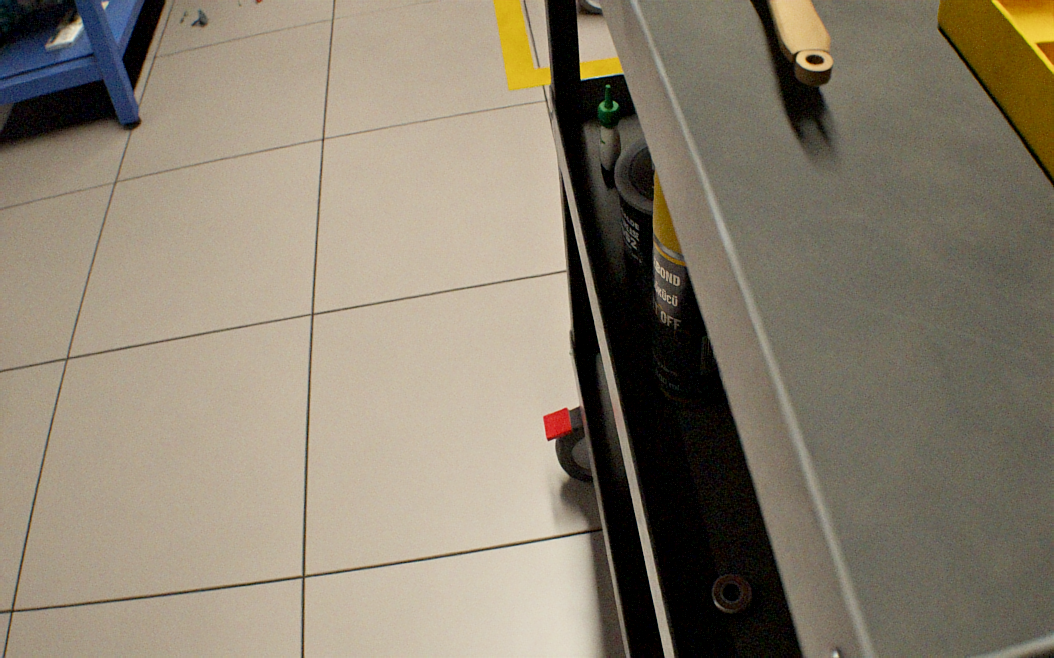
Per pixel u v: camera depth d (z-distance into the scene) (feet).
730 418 2.331
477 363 4.687
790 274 1.126
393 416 4.518
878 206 1.191
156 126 6.337
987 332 1.041
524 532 4.054
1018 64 1.228
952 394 0.990
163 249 5.465
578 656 3.667
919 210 1.181
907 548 0.879
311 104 6.286
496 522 4.098
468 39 6.630
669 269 2.073
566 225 3.330
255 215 5.580
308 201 5.615
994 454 0.935
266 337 4.920
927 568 0.862
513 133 5.862
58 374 4.883
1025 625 0.811
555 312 4.861
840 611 0.710
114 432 4.587
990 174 1.217
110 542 4.162
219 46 6.960
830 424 0.981
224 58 6.830
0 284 5.424
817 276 1.120
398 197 5.558
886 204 1.192
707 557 2.091
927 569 0.862
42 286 5.367
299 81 6.493
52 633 3.862
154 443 4.522
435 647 3.738
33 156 6.299
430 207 5.474
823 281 1.114
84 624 3.887
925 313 1.068
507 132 5.874
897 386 1.005
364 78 6.428
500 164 5.673
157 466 4.429
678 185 1.144
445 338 4.811
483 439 4.389
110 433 4.585
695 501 2.188
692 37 1.476
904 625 0.828
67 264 5.473
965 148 1.255
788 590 0.866
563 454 3.995
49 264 5.493
